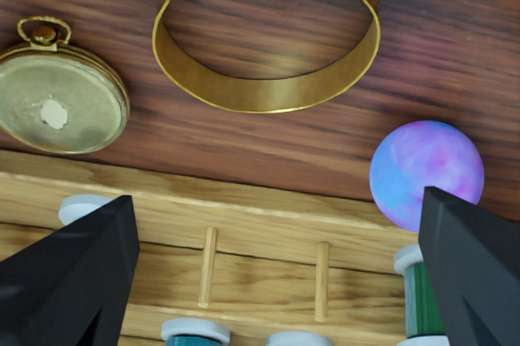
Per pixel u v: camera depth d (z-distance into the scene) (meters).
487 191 0.250
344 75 0.187
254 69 0.199
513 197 0.253
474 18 0.175
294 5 0.176
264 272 0.282
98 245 0.084
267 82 0.202
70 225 0.087
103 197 0.250
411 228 0.205
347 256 0.280
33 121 0.208
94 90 0.198
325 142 0.230
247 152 0.239
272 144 0.233
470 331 0.083
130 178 0.250
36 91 0.197
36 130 0.211
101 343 0.086
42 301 0.068
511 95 0.201
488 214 0.086
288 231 0.264
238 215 0.255
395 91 0.203
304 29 0.183
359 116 0.216
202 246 0.282
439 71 0.194
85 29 0.189
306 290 0.281
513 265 0.072
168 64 0.185
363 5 0.174
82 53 0.194
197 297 0.251
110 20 0.185
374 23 0.174
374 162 0.207
